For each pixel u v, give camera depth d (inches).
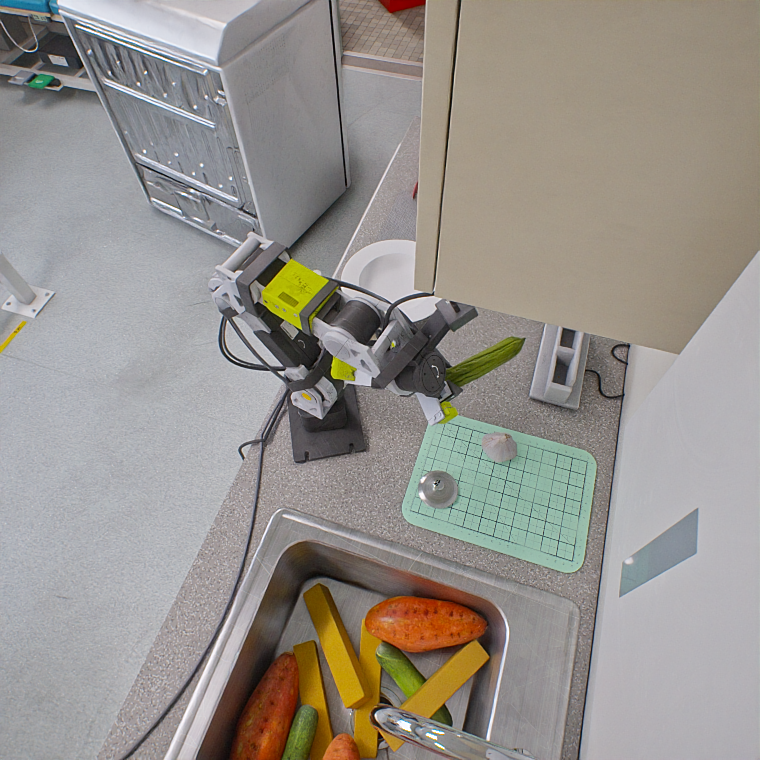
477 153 14.49
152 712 30.90
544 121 13.21
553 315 18.54
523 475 37.66
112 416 81.53
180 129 80.81
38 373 85.83
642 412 16.32
